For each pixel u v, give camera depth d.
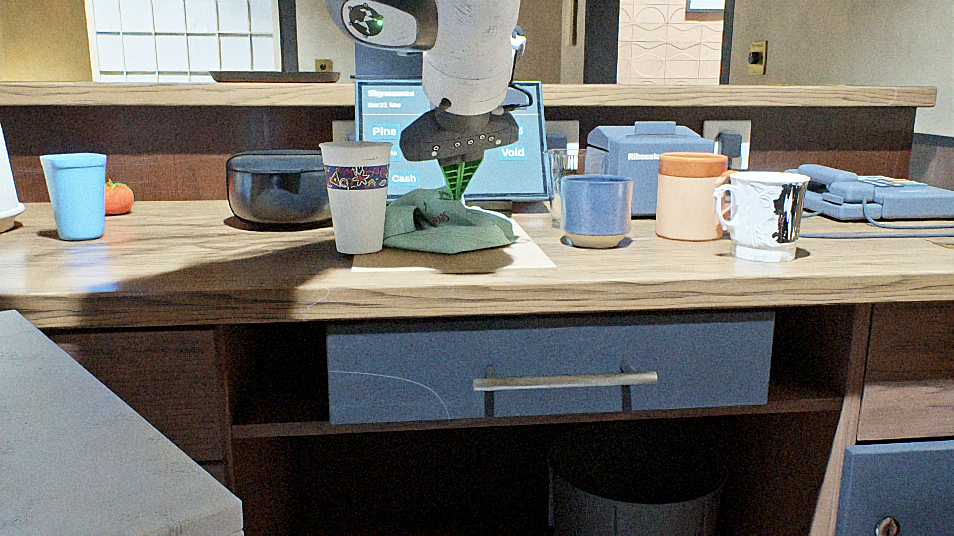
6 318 0.656
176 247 0.936
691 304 0.815
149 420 0.776
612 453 1.211
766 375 0.848
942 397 0.902
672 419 1.438
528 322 0.802
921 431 0.909
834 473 0.915
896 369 0.887
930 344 0.885
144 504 0.372
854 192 1.113
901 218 1.133
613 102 1.293
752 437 1.121
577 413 0.831
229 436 0.812
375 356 0.790
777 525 1.053
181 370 0.769
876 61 1.609
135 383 0.766
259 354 1.003
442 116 0.837
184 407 0.777
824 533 0.939
